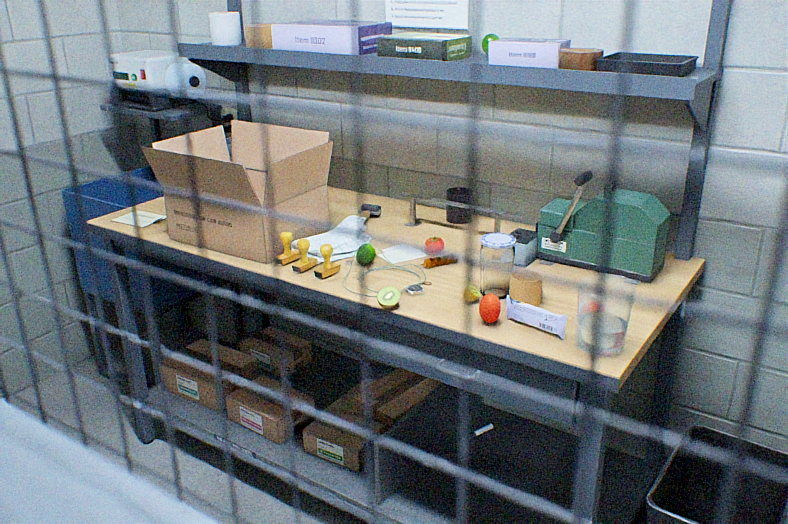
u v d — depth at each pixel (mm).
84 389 3122
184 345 3467
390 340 1817
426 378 2586
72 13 2959
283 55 2279
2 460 461
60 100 386
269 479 2560
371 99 2512
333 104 2615
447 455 2359
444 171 2439
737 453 233
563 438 2433
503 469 2290
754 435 2126
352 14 262
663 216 1873
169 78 2762
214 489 2516
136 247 2371
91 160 3169
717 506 2078
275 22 2643
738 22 1801
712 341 2105
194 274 2982
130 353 2596
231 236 2083
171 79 2757
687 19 1864
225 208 2057
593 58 1802
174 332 3591
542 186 2251
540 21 2084
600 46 2011
